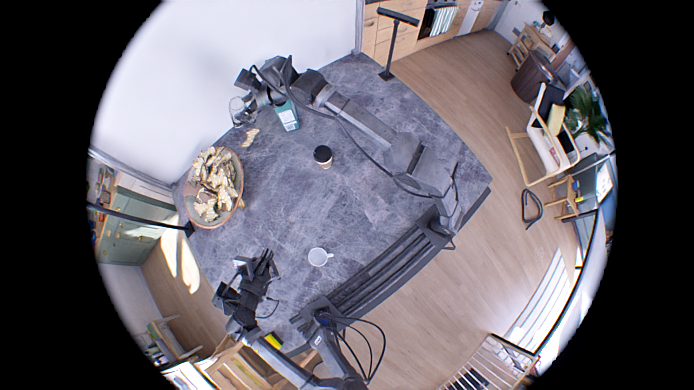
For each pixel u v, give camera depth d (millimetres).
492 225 1417
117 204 648
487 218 1432
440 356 1139
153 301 1135
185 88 479
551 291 1190
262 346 277
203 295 1248
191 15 265
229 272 677
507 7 1572
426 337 1200
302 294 667
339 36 791
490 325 1185
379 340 1206
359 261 701
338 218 739
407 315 1258
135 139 405
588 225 1024
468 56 1934
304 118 841
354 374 312
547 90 941
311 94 354
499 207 1454
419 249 710
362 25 763
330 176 777
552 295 1173
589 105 724
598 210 739
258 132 821
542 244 1350
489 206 1457
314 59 840
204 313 1201
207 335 1138
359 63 930
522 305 1203
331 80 897
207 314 1202
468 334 1181
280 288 671
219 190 692
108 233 594
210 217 681
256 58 623
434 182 411
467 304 1259
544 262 1299
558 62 1407
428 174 407
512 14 1623
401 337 1209
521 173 1536
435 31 1450
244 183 769
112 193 588
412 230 709
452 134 829
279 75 344
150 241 1203
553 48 1069
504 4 1480
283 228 728
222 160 695
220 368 633
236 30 449
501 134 1637
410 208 748
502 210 1447
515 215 1434
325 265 697
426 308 1268
